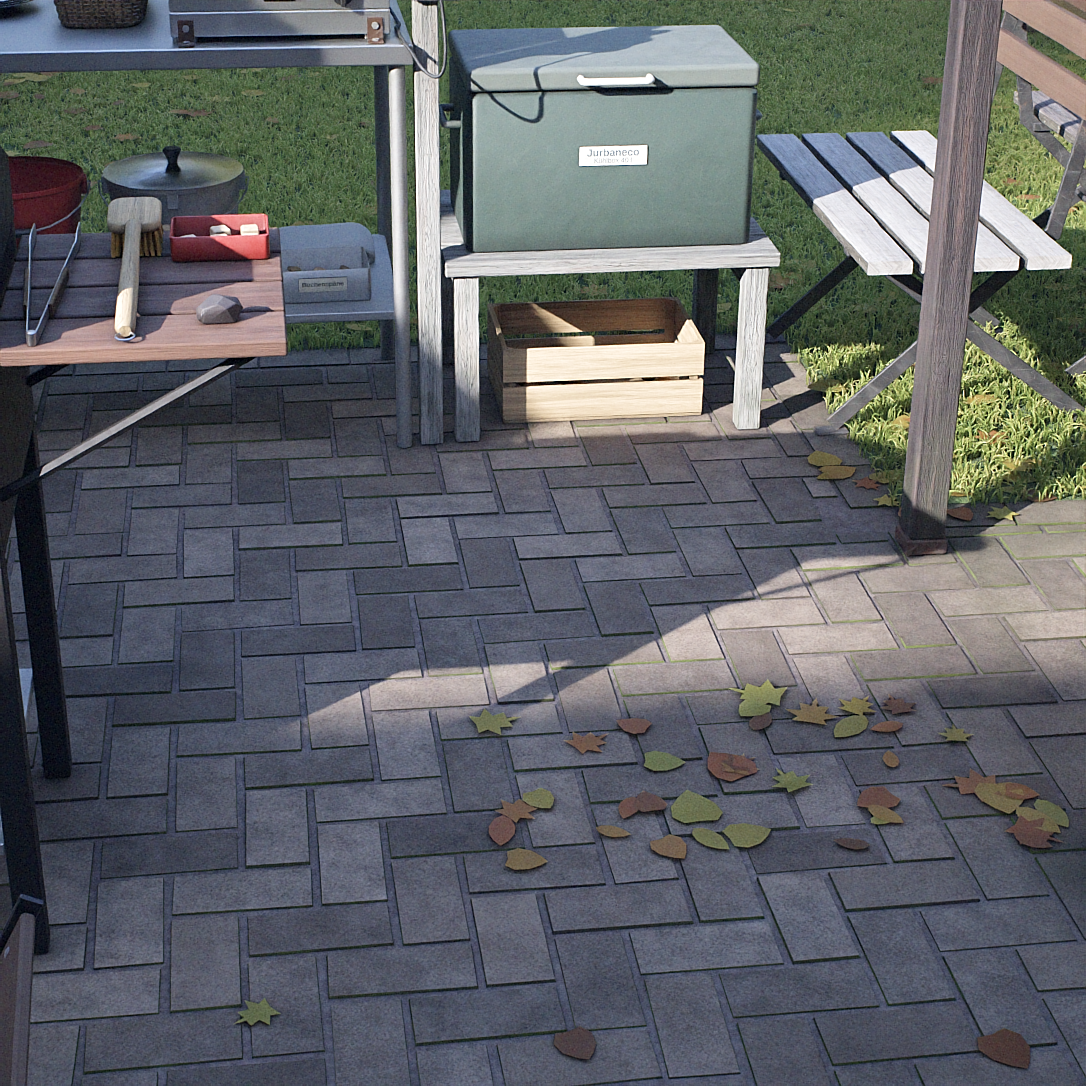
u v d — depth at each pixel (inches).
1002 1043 103.17
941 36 308.00
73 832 119.07
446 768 125.93
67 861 116.45
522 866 116.17
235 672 136.27
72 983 106.69
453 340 168.65
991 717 132.03
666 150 164.18
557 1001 105.82
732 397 180.66
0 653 100.52
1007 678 136.65
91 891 114.15
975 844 119.15
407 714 131.44
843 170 181.99
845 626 142.89
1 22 159.54
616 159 163.81
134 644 139.30
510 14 320.26
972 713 132.45
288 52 153.43
